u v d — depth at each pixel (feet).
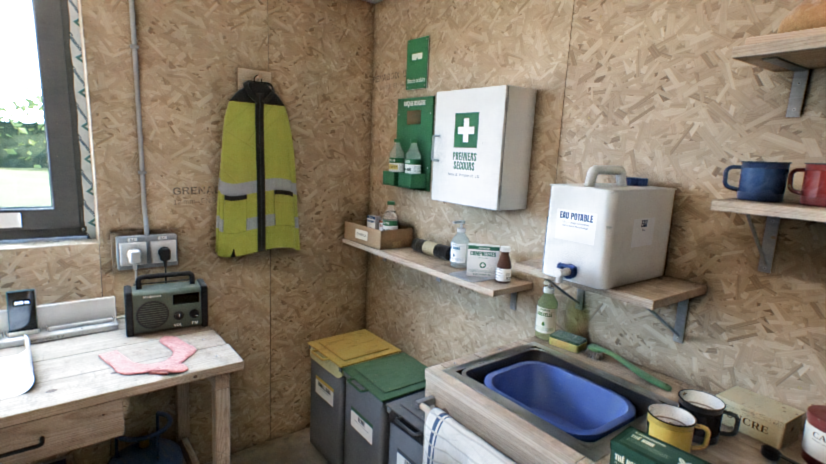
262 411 7.666
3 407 4.093
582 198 3.813
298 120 7.231
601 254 3.723
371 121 7.986
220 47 6.433
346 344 7.503
